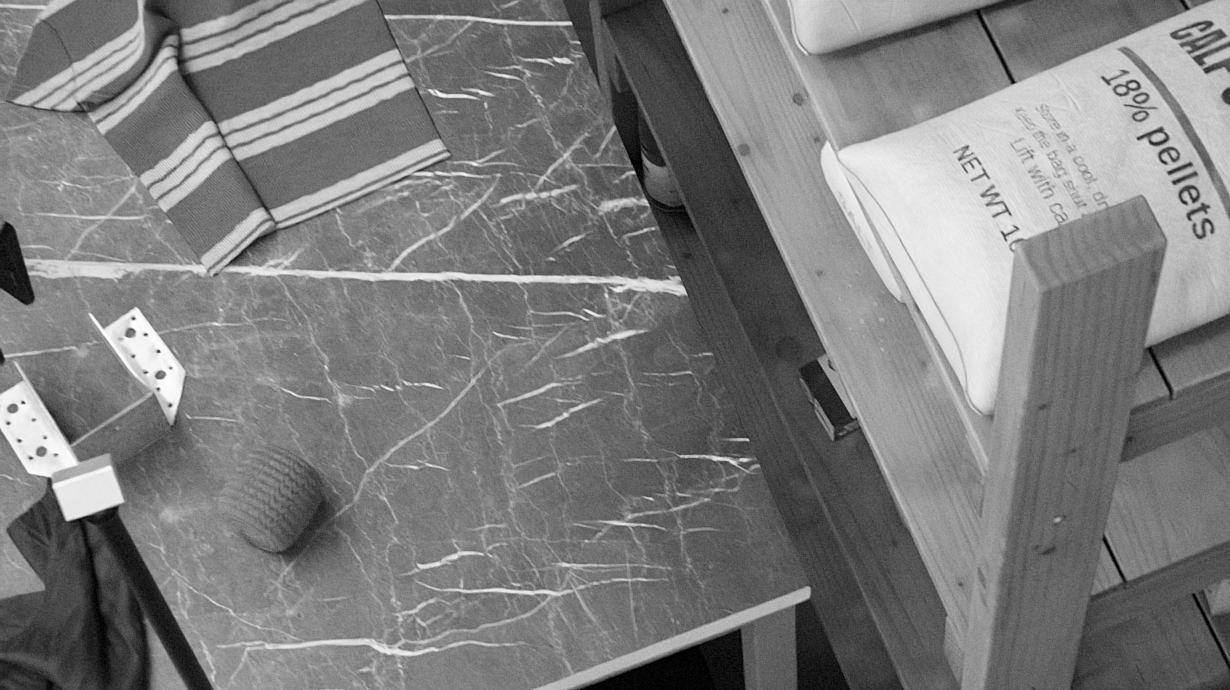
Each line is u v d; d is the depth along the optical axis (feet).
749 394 11.945
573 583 9.004
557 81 9.646
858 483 10.546
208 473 9.198
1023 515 7.741
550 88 9.638
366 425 9.231
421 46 9.720
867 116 8.119
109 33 9.784
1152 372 7.798
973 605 8.554
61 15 9.819
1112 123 7.765
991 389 7.617
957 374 7.770
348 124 9.614
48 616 8.981
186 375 9.325
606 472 9.133
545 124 9.590
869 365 9.279
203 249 9.471
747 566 8.996
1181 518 9.040
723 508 9.069
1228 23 7.932
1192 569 9.103
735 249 10.910
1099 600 9.027
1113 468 7.692
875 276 9.391
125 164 9.613
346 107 9.637
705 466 9.123
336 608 9.013
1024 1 8.227
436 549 9.067
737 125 9.614
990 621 8.407
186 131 9.608
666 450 9.149
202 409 9.279
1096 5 8.211
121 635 8.959
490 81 9.658
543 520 9.085
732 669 11.866
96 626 8.928
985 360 7.614
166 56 9.648
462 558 9.052
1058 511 7.814
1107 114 7.787
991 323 7.619
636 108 11.981
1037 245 6.607
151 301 9.427
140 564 7.485
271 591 9.044
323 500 9.145
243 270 9.451
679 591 8.978
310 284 9.420
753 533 9.035
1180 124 7.752
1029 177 7.712
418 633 8.970
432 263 9.426
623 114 11.983
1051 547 8.035
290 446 9.218
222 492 8.972
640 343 9.287
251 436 9.237
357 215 9.503
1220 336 7.826
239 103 9.662
